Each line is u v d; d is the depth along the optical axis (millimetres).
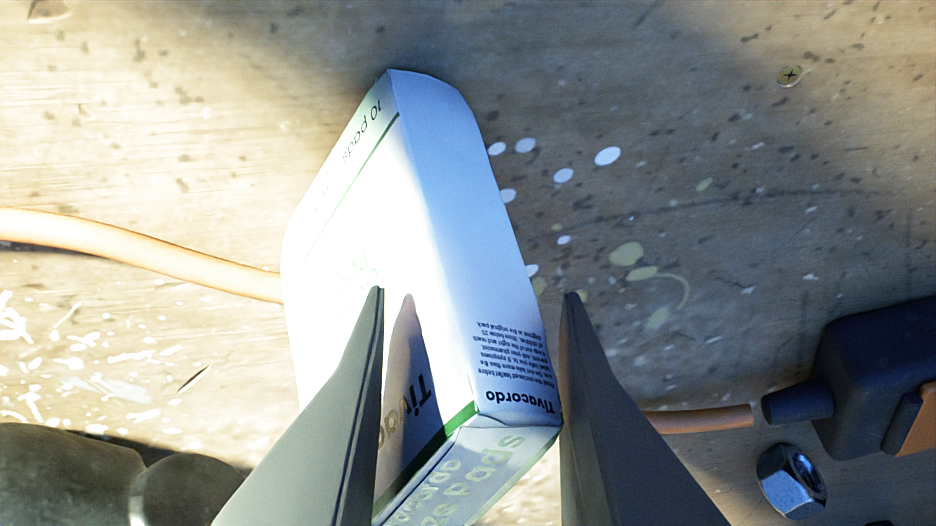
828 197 345
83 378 334
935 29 295
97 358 328
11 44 236
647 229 337
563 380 216
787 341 410
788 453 469
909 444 415
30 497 299
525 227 324
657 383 413
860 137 325
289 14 246
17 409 339
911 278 394
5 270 290
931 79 311
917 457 526
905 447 417
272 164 281
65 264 293
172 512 318
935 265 391
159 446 373
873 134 325
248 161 279
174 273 293
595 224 330
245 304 323
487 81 275
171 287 310
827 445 426
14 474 301
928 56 303
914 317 397
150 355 331
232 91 260
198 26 243
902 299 405
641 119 298
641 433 185
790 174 331
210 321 326
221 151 274
